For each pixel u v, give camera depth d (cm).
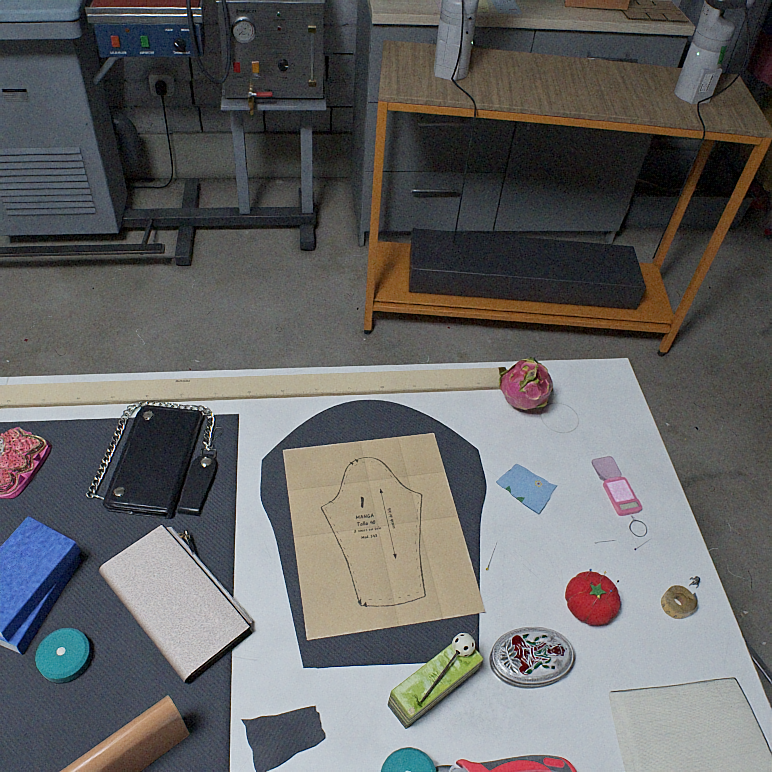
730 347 256.4
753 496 215.2
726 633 91.0
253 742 78.9
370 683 84.3
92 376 111.5
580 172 260.8
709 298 273.1
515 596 92.7
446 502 100.7
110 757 69.7
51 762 76.2
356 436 107.2
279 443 105.4
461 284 237.7
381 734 80.7
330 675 84.6
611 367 120.1
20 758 76.1
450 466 104.8
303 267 268.6
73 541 87.7
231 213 272.0
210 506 98.0
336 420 108.9
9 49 207.5
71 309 246.9
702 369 248.3
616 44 225.8
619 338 255.4
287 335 245.6
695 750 81.0
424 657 86.5
